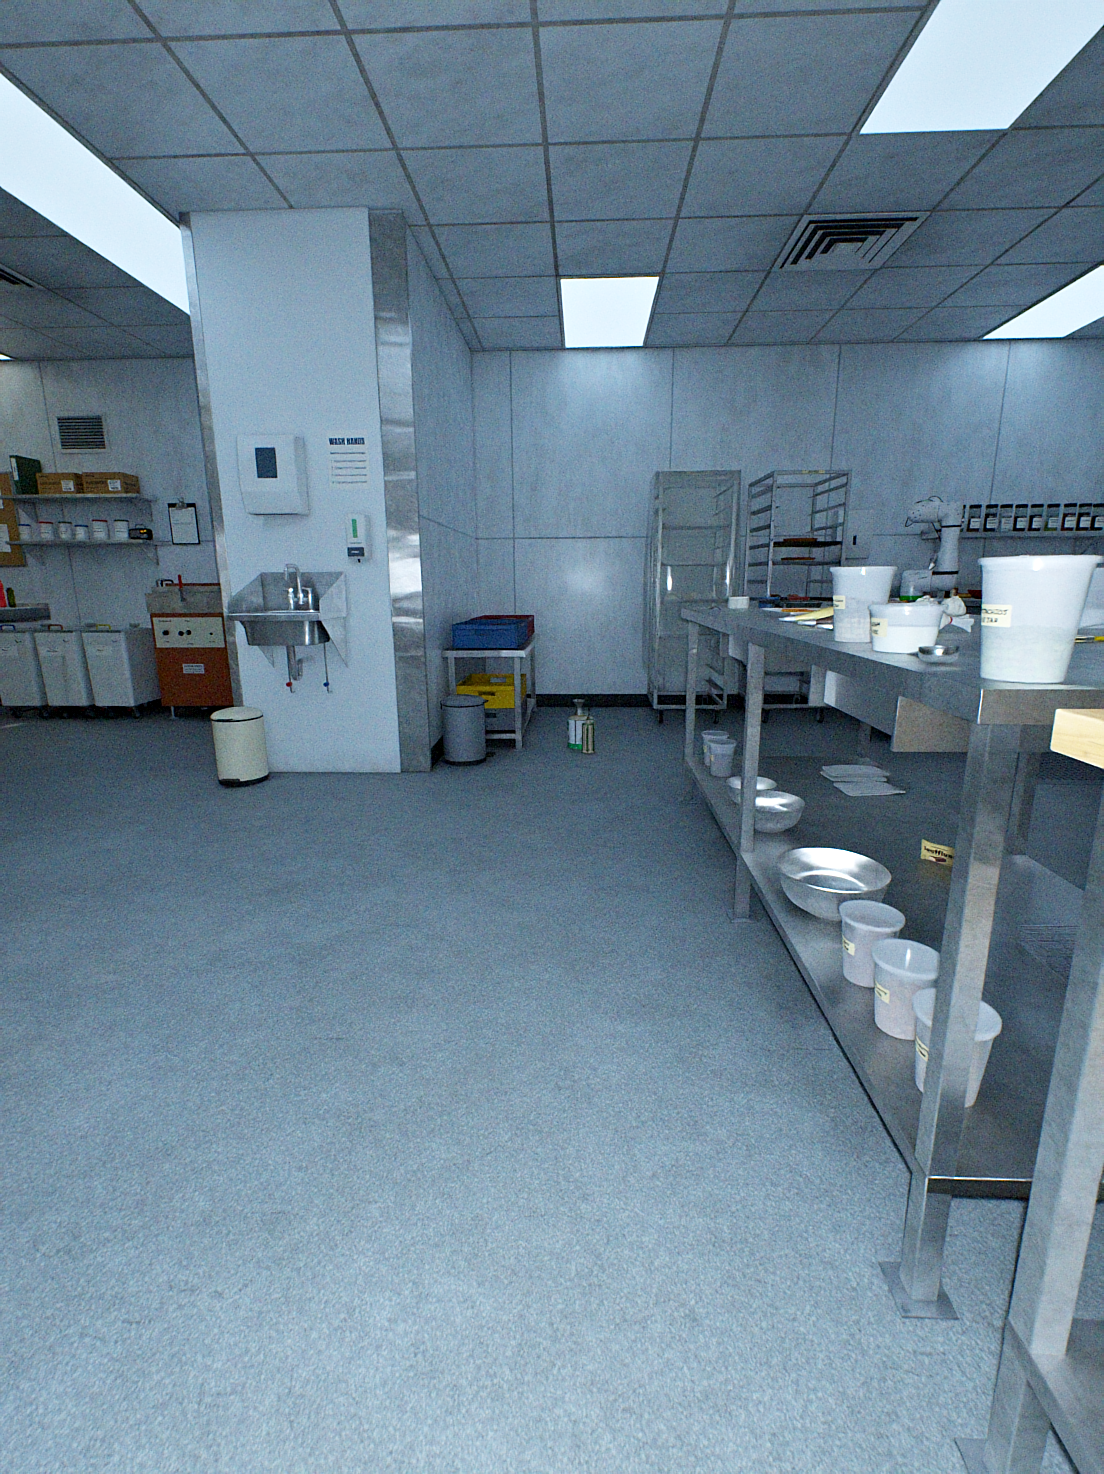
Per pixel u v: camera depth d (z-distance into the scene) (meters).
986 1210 1.129
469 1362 0.914
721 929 2.045
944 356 5.010
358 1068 1.469
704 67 2.317
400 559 3.520
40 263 3.696
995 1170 0.945
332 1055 1.510
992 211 3.236
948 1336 0.941
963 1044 0.889
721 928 2.051
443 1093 1.395
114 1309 0.983
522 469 5.305
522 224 3.325
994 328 4.734
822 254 3.633
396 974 1.821
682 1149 1.254
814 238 3.431
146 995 1.735
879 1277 1.022
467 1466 0.806
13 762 4.029
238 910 2.183
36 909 2.199
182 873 2.466
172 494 5.457
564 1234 1.092
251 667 3.663
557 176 2.934
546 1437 0.833
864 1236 1.085
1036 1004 1.313
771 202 3.146
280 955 1.917
